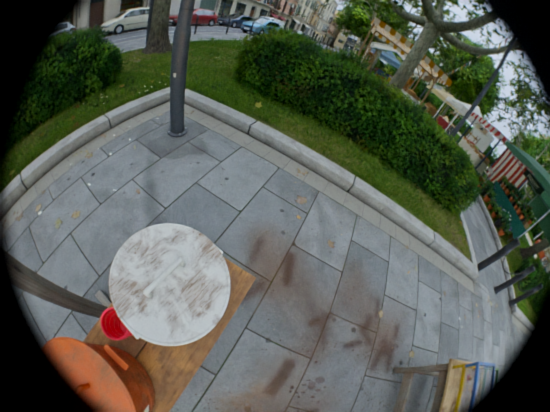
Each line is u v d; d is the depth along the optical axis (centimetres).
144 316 26.9
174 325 28.3
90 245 75.6
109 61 130.0
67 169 92.6
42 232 60.2
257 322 86.9
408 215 169.0
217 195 129.5
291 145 174.9
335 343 88.9
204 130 170.3
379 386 72.7
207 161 146.5
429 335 102.1
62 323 41.9
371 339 94.2
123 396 14.4
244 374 67.2
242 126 180.9
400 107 172.0
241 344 77.1
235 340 77.6
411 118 172.6
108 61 128.3
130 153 125.6
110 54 131.6
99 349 20.2
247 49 196.9
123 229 90.8
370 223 160.3
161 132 151.3
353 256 132.4
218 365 66.7
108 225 87.7
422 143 174.9
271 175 158.7
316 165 174.0
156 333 25.9
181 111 140.8
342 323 98.0
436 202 210.8
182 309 30.9
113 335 28.9
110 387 14.2
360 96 185.2
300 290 105.4
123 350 30.5
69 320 45.6
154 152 134.5
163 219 105.0
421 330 104.1
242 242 114.0
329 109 205.0
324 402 63.7
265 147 180.3
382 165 214.6
